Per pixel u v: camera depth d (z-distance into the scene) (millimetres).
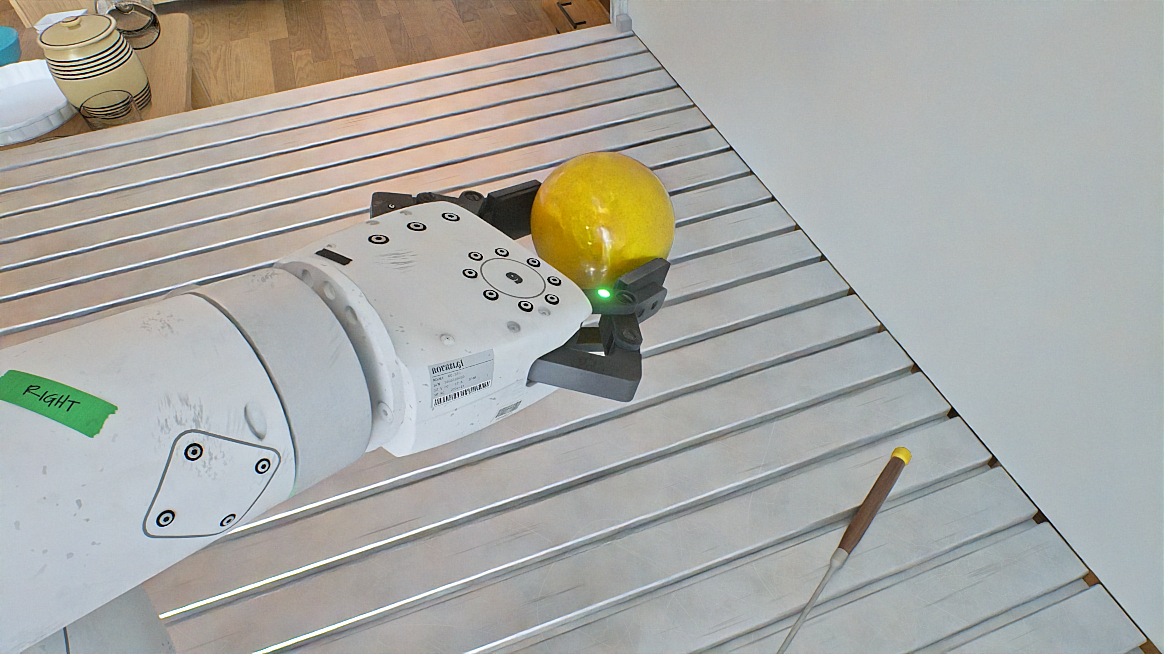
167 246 755
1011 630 473
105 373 185
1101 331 437
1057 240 449
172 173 840
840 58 602
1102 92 394
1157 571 446
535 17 2571
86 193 821
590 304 305
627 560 514
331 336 226
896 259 606
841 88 612
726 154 826
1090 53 394
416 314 258
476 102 917
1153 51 362
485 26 2540
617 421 592
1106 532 475
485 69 970
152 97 1502
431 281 275
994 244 499
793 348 636
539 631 490
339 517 544
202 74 2390
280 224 772
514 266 302
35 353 185
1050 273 461
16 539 162
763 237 742
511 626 486
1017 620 478
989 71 462
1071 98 413
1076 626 473
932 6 492
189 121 912
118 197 814
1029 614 480
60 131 1429
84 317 691
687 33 862
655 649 473
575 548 534
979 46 464
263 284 229
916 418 584
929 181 542
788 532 524
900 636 473
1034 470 522
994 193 486
